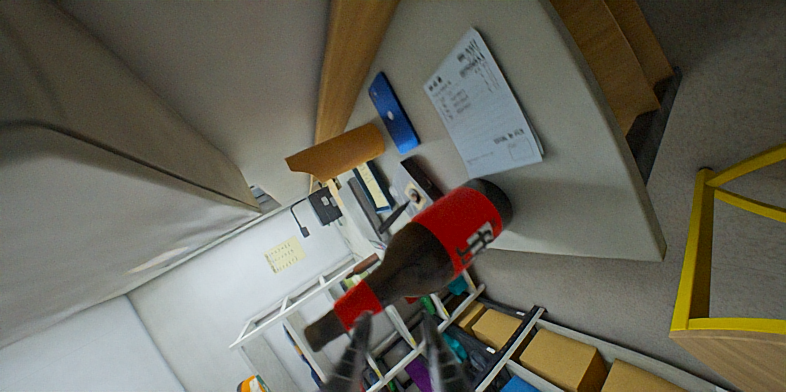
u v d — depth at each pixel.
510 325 1.486
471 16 0.197
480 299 1.852
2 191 0.078
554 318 1.355
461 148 0.291
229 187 0.349
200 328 1.429
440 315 1.812
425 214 0.251
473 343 1.491
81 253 0.164
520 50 0.178
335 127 0.578
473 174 0.290
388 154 0.482
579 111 0.162
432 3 0.223
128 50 0.161
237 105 0.325
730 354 0.238
